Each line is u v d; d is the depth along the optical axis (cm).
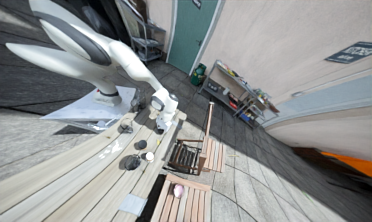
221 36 162.9
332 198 202.5
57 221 35.2
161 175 88.4
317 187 205.3
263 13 134.3
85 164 41.1
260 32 143.3
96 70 51.7
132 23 173.6
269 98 207.1
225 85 240.0
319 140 247.5
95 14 163.5
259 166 163.9
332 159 250.6
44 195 37.0
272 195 136.8
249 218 102.3
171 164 102.0
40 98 91.5
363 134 215.8
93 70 50.8
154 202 72.9
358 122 202.6
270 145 242.0
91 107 65.5
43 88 96.8
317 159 264.4
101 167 41.5
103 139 47.4
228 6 138.1
